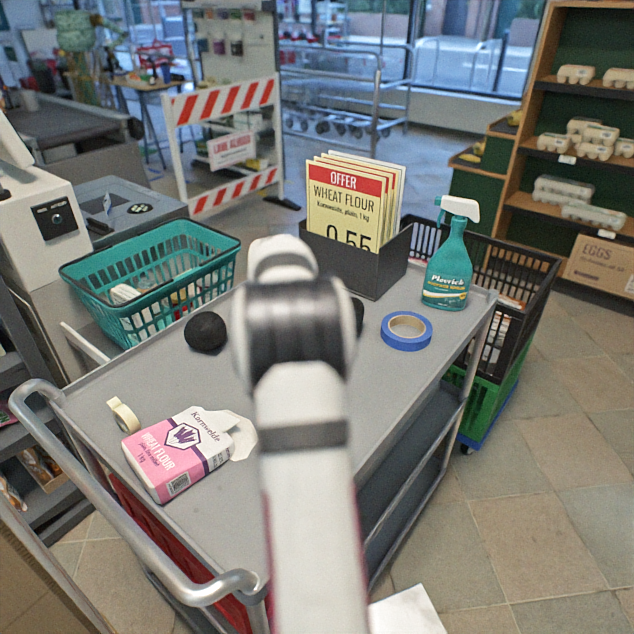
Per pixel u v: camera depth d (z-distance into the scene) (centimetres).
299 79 577.3
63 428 130.7
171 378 87.5
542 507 154.3
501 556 141.1
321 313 24.0
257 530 62.9
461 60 1089.0
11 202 110.8
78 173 244.2
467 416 166.5
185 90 783.8
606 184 240.2
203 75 413.1
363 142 513.9
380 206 95.8
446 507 154.8
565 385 201.6
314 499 22.0
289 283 25.7
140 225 142.7
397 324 100.8
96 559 141.1
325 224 107.9
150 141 524.5
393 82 477.3
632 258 226.3
